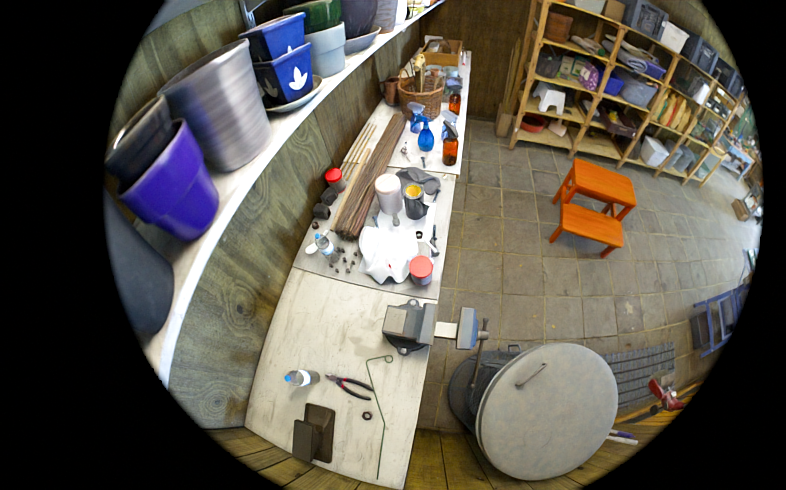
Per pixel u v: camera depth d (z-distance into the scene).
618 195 1.553
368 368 0.601
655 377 0.556
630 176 2.504
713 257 1.615
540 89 2.295
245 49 0.213
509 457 0.390
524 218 2.098
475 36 2.241
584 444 0.369
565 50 2.122
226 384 0.385
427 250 0.876
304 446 0.331
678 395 0.708
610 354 1.251
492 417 0.489
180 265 0.176
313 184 0.931
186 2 0.149
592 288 1.631
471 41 2.295
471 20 2.105
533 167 2.534
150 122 0.109
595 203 2.213
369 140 1.283
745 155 2.085
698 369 0.858
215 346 0.392
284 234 0.761
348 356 0.621
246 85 0.234
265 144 0.306
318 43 0.388
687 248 1.763
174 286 0.156
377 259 0.831
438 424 1.056
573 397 0.495
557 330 1.443
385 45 1.442
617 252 1.828
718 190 2.409
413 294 0.767
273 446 0.353
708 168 2.183
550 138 2.592
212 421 0.260
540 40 1.685
